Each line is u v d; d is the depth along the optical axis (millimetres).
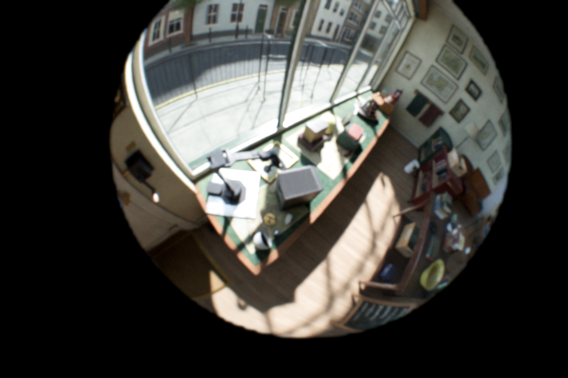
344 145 1457
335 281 1003
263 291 786
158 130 427
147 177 342
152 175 402
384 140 2929
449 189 1295
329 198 1054
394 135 3228
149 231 428
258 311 575
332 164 1292
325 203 1017
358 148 1547
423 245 754
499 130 1183
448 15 1077
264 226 787
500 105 953
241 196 856
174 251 681
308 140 1296
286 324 493
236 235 691
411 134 3210
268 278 904
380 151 2621
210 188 776
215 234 1037
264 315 549
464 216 1955
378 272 989
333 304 787
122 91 115
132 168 248
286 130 1430
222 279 734
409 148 3057
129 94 167
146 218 394
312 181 787
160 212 502
